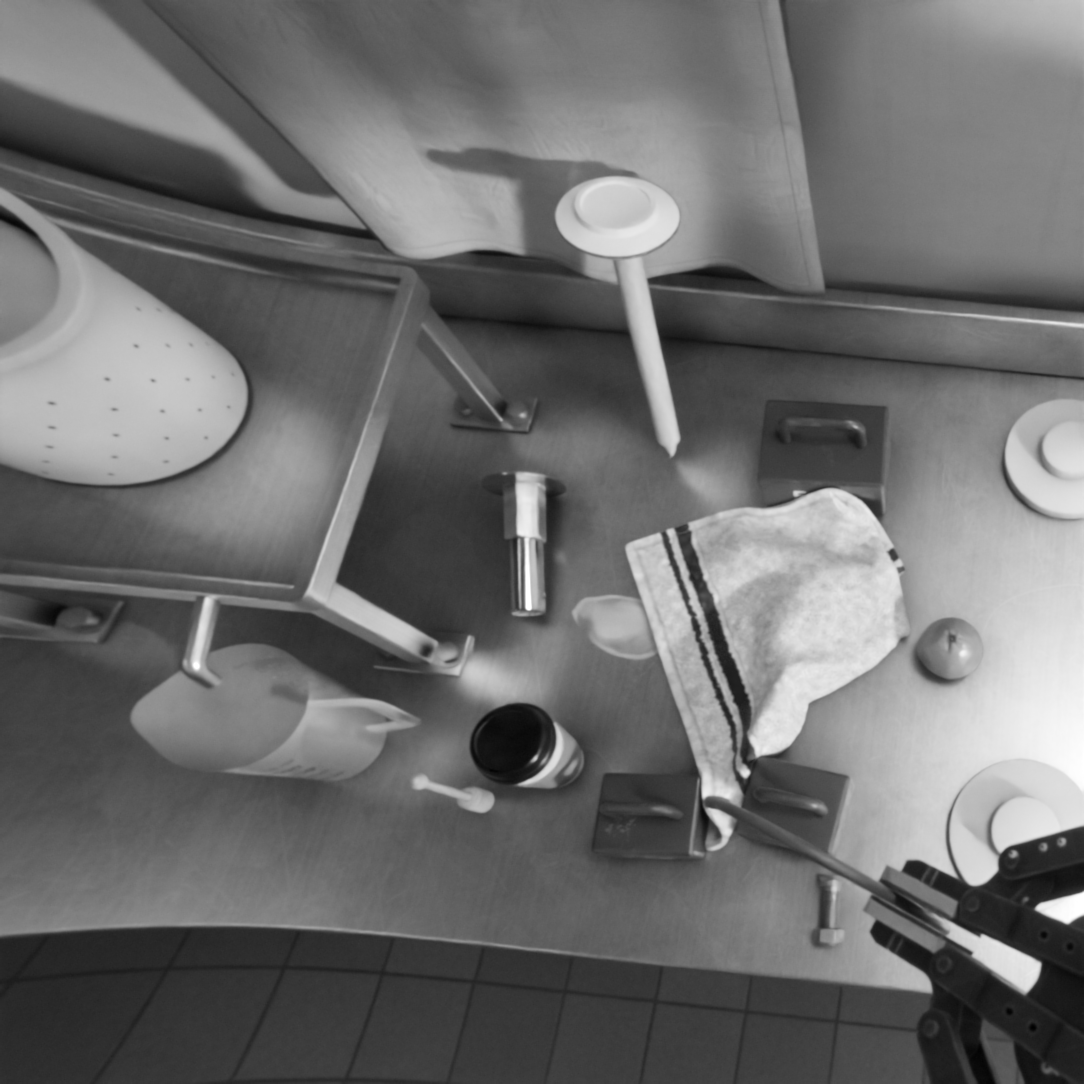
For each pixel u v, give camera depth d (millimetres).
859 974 733
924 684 811
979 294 866
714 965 734
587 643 821
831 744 793
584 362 916
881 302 847
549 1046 1462
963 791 767
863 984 731
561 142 644
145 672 809
